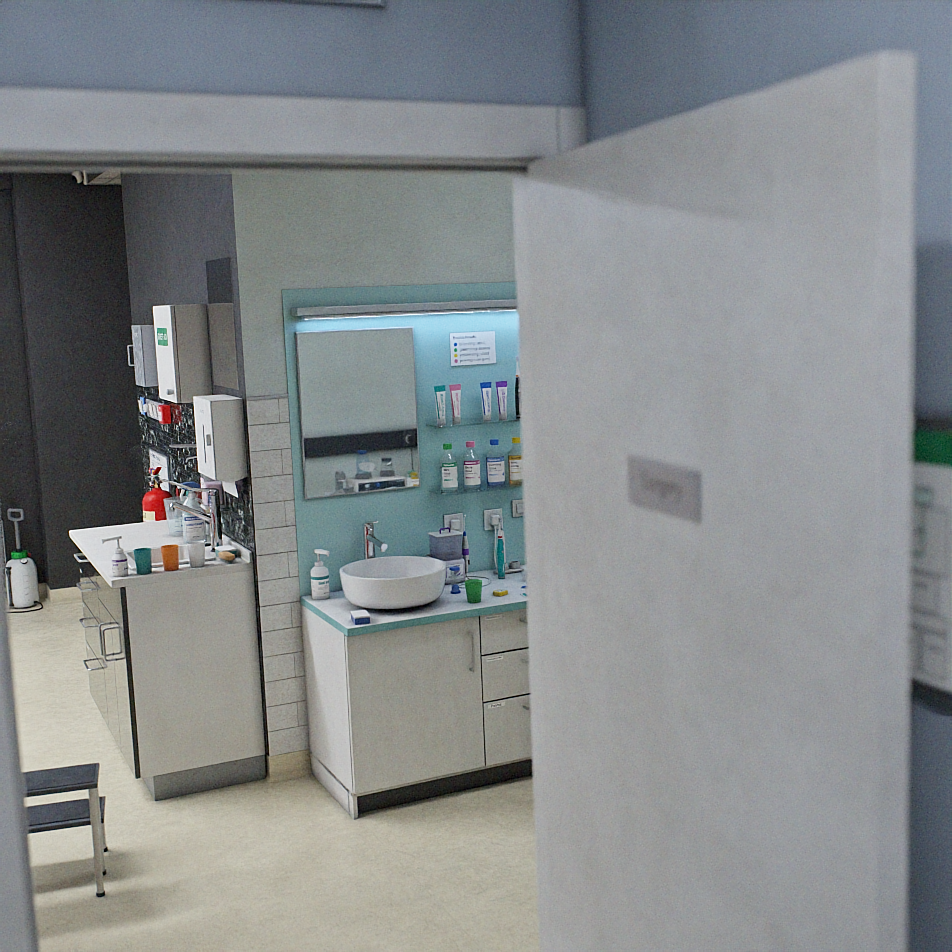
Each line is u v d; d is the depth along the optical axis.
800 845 1.411
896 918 1.296
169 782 4.687
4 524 7.940
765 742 1.465
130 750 4.678
